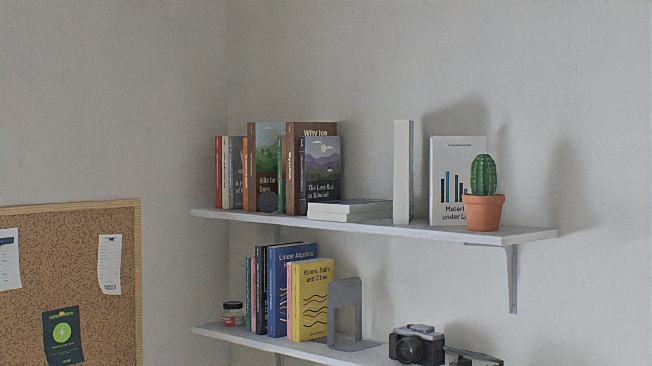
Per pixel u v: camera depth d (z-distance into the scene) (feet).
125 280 8.337
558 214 6.688
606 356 6.476
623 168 6.334
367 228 6.983
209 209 8.414
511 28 6.896
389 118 7.737
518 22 6.853
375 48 7.812
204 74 8.929
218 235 9.122
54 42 7.806
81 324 8.039
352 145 8.034
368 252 7.956
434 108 7.413
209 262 9.055
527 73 6.818
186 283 8.868
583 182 6.543
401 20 7.608
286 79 8.566
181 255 8.814
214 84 9.019
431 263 7.495
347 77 8.043
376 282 7.907
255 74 8.855
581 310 6.594
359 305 7.890
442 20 7.325
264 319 8.121
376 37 7.799
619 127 6.342
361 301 7.906
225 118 9.131
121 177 8.315
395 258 7.752
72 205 7.920
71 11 7.907
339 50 8.095
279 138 7.912
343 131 8.101
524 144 6.858
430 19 7.405
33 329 7.722
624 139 6.321
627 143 6.307
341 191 8.145
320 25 8.241
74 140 7.970
